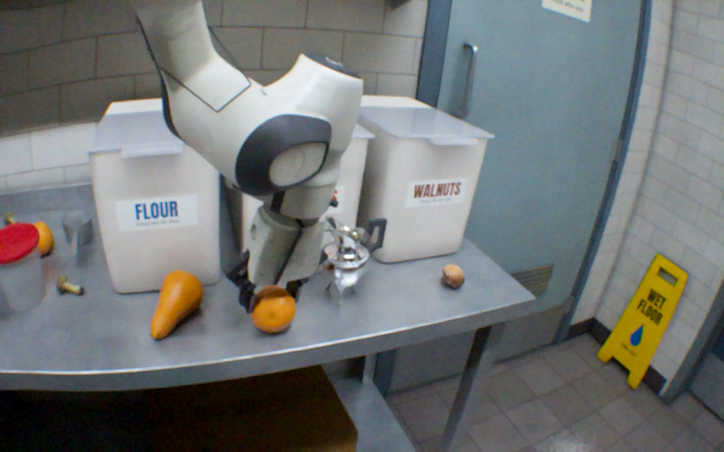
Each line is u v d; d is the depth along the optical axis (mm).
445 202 853
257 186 411
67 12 729
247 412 1015
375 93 1144
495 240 1569
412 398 1715
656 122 1710
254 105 396
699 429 1467
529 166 1484
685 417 1557
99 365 519
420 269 864
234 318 668
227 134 392
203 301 694
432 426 1588
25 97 759
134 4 258
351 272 694
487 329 854
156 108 773
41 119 806
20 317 545
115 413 1175
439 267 878
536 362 1962
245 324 659
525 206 1560
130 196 606
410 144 761
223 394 1055
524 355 2004
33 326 540
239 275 589
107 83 857
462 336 1733
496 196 1479
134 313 636
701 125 1479
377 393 1466
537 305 1866
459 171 834
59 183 893
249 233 564
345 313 716
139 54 863
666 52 1561
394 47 1107
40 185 867
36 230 597
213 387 1070
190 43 385
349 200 765
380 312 728
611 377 1867
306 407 1060
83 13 752
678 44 1504
